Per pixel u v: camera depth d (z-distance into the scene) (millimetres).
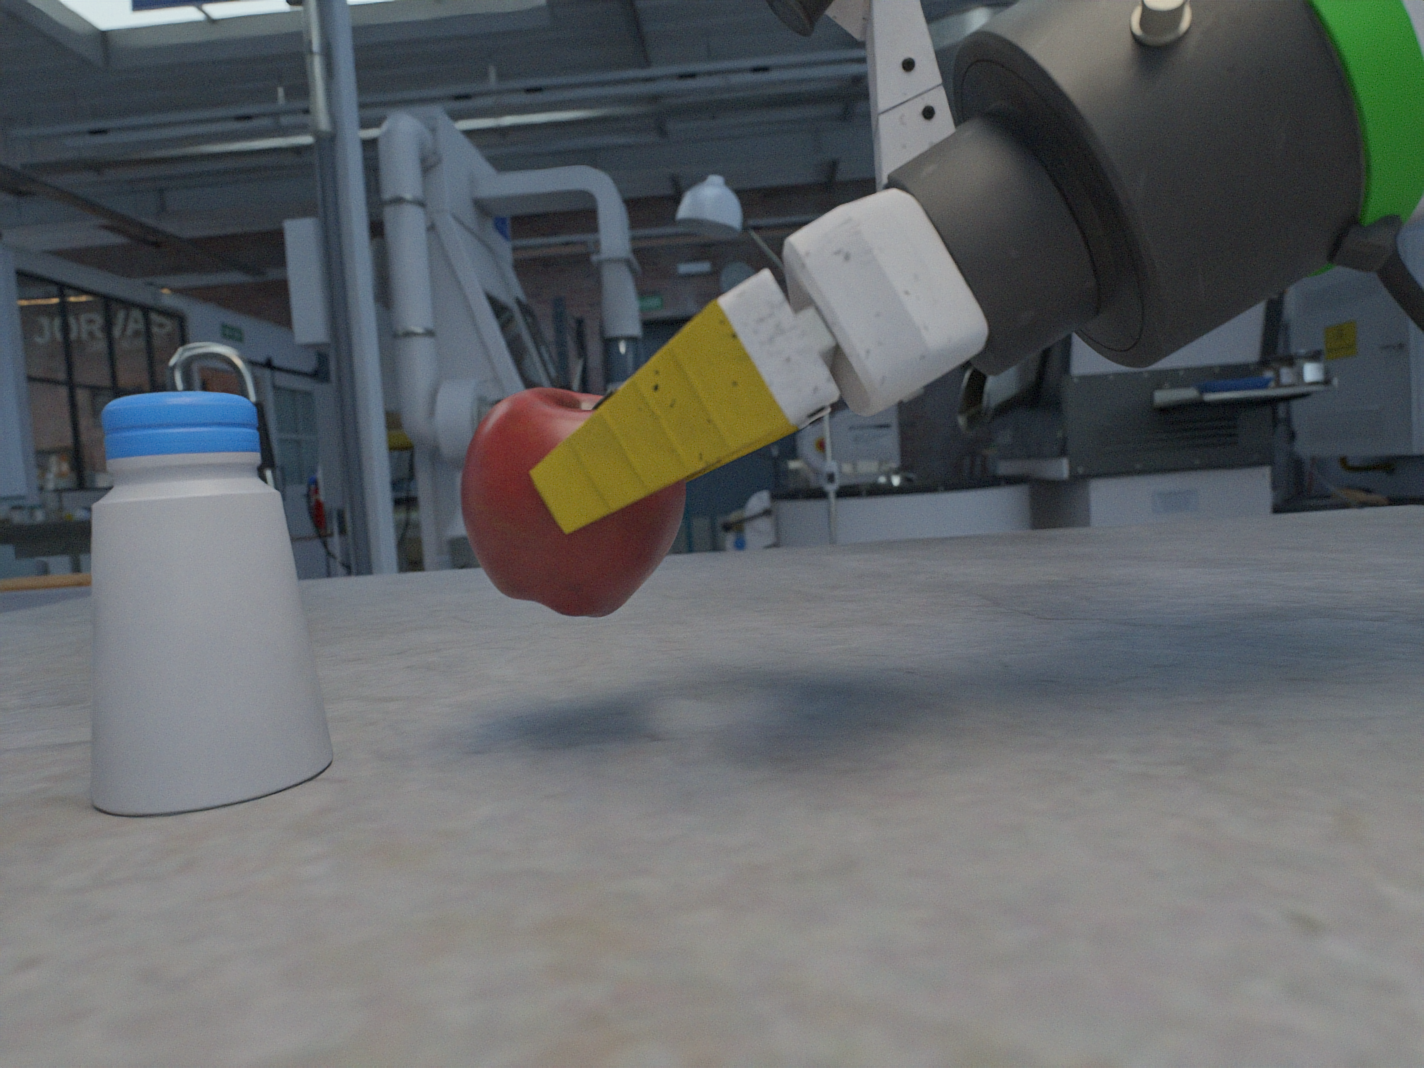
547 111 7441
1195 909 157
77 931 179
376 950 163
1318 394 3730
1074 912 159
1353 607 414
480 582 813
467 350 2623
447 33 6160
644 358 10304
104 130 5377
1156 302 225
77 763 303
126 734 245
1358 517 832
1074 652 363
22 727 363
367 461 2203
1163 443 2539
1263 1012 128
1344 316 3534
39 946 174
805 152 8047
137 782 244
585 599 265
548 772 259
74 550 5154
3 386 5970
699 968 150
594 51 6501
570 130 7970
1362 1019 124
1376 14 199
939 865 182
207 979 157
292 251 2158
